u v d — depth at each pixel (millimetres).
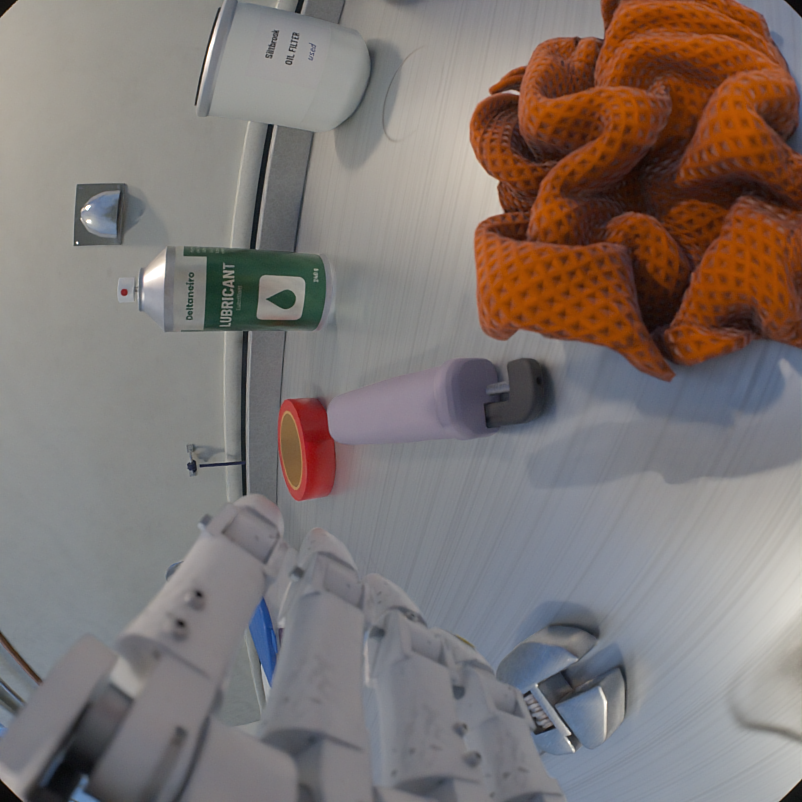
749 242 56
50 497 676
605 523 114
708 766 65
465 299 167
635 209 93
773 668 59
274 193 339
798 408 63
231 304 260
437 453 192
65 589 772
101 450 714
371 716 298
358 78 216
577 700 102
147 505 827
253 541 63
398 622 69
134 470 775
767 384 70
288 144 322
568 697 108
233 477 905
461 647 82
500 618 156
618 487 110
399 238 209
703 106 66
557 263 79
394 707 51
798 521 62
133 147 509
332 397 305
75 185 481
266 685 624
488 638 163
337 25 200
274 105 215
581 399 121
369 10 225
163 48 439
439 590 196
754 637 66
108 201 515
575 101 74
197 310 250
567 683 121
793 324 52
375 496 253
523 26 115
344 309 277
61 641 815
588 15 89
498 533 157
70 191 481
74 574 775
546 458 135
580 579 122
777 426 68
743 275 56
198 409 804
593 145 76
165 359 720
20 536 654
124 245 583
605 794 96
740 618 71
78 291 567
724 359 80
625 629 104
